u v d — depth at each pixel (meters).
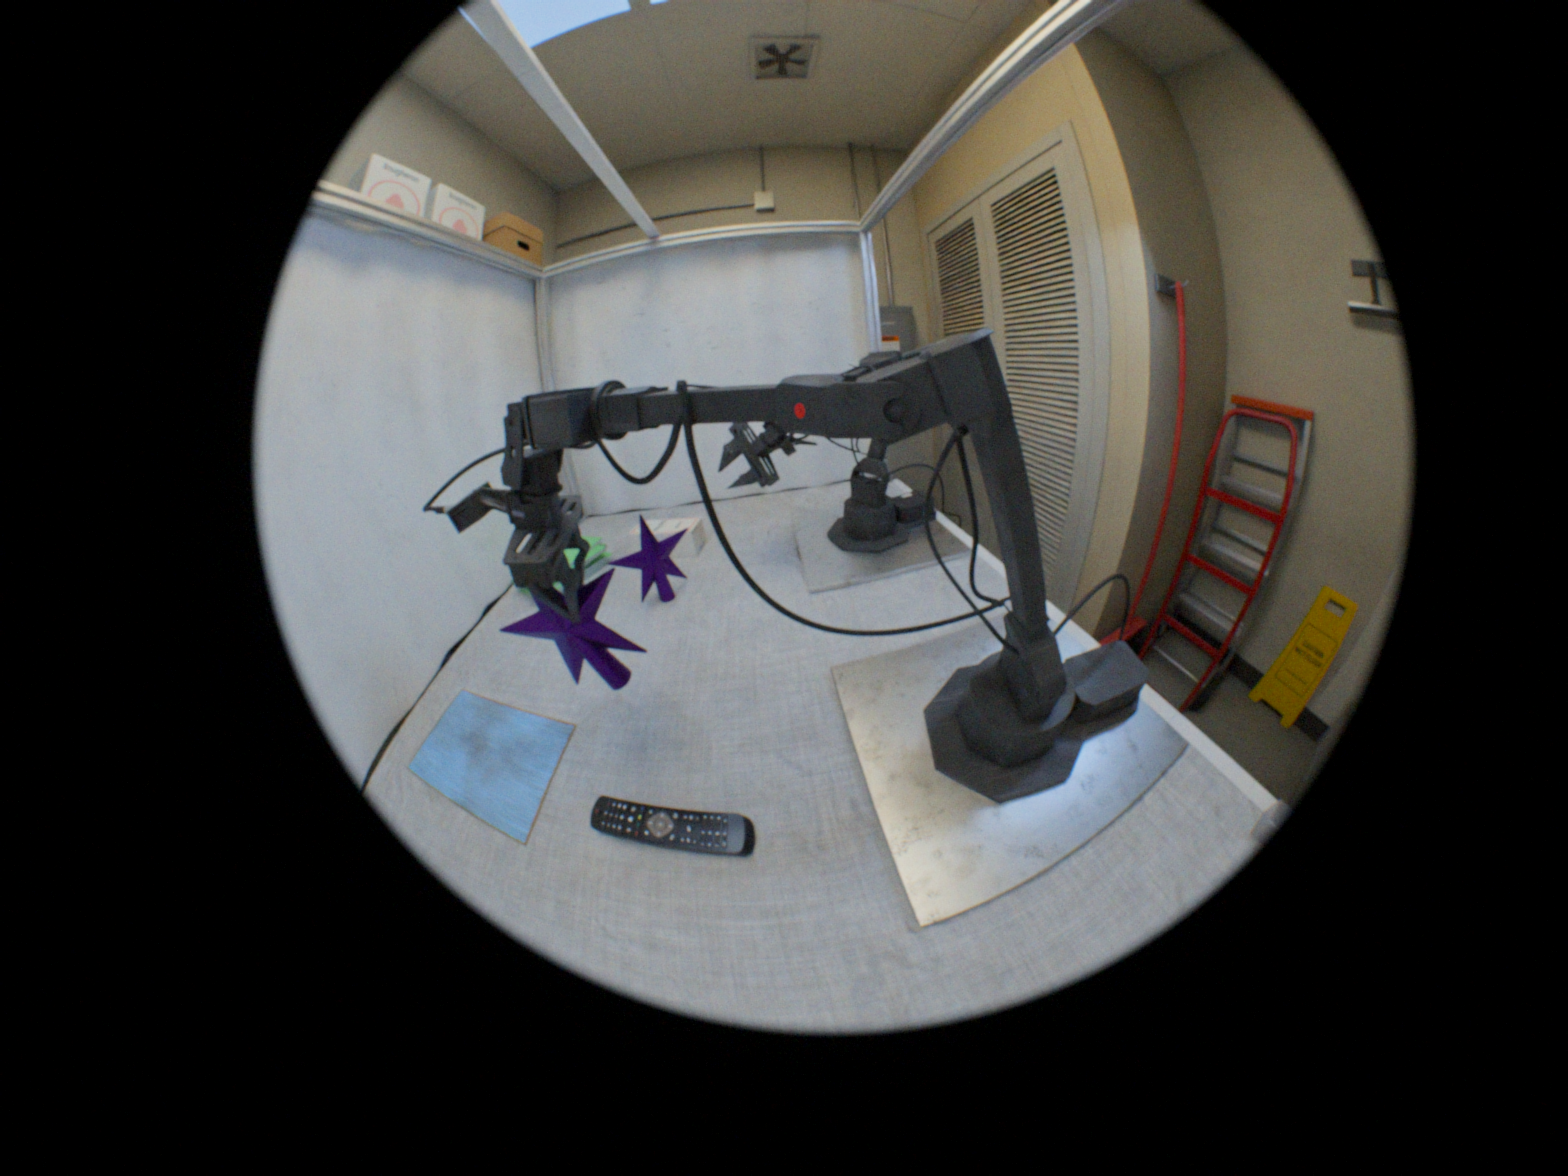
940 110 1.159
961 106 0.379
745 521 0.987
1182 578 0.929
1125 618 0.318
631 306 0.949
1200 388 0.729
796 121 1.286
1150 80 0.402
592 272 0.889
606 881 0.103
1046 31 0.152
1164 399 0.687
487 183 0.698
